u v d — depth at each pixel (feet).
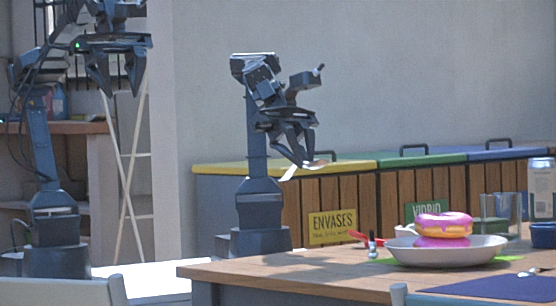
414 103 18.988
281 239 10.415
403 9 18.831
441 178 16.986
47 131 9.971
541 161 10.384
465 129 19.582
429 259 8.342
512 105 20.144
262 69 9.443
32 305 6.432
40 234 9.723
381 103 18.628
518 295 7.280
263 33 17.424
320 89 17.993
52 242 9.771
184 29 16.714
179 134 16.702
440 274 8.189
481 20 19.728
